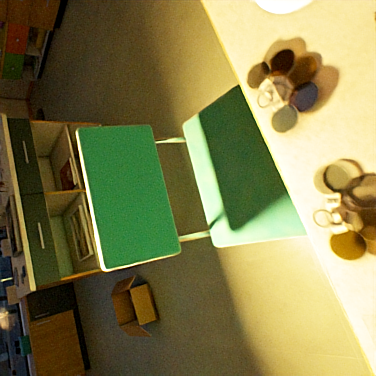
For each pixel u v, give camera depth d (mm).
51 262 1732
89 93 2674
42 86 3972
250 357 1378
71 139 2434
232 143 807
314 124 379
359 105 335
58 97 3438
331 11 350
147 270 2097
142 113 1967
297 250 1135
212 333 1583
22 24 2965
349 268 359
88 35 2577
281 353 1235
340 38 345
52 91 3614
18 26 3104
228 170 828
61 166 2353
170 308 1897
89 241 1945
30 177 1876
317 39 366
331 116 361
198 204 1585
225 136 826
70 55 2988
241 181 793
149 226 816
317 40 366
